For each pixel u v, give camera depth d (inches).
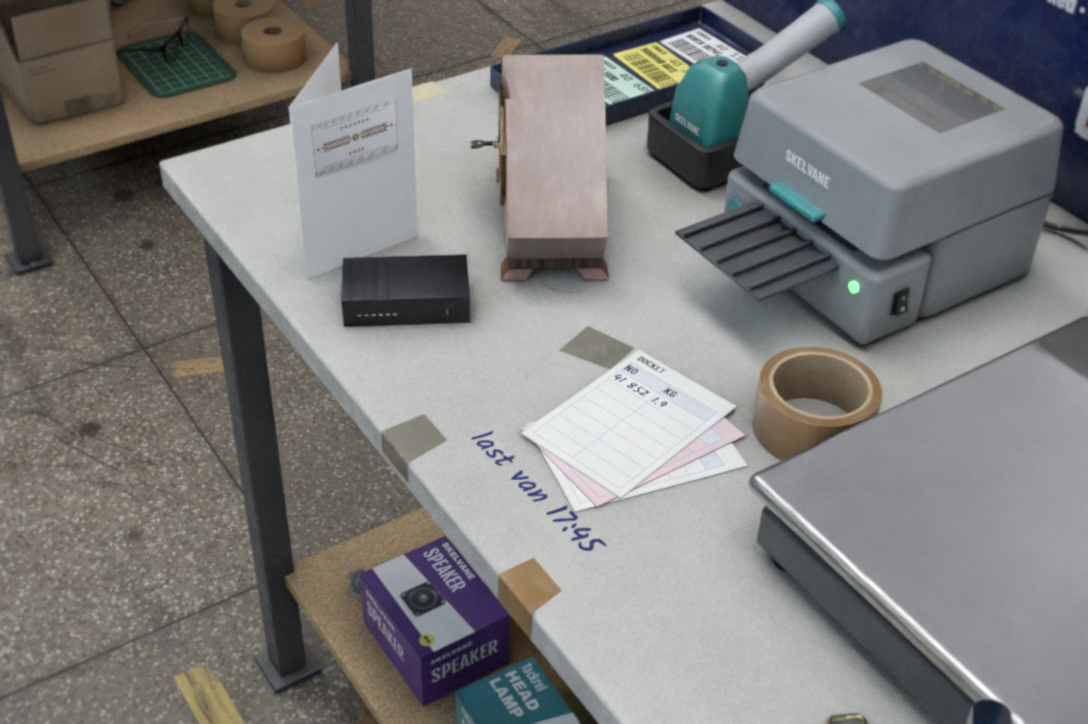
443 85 62.43
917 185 45.44
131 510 85.70
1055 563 37.38
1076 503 39.10
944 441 40.89
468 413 46.04
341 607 70.17
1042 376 43.23
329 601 70.45
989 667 34.71
